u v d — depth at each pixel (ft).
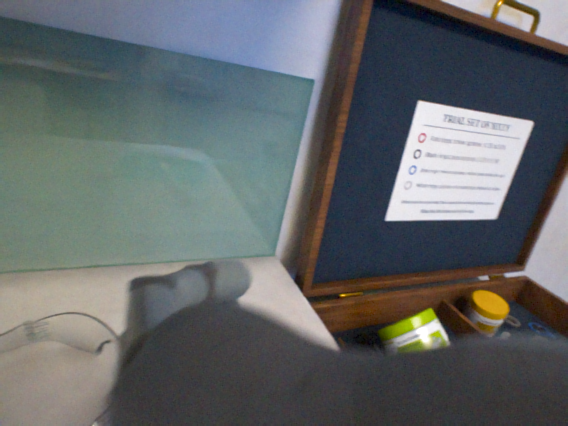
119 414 0.193
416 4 1.574
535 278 3.700
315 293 1.965
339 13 1.620
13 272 1.561
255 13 1.481
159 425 0.171
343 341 2.040
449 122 1.992
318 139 1.884
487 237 2.560
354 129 1.748
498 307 2.253
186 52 1.446
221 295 0.414
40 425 1.046
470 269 2.573
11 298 1.434
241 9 1.454
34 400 1.104
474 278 3.173
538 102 2.243
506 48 1.966
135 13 1.321
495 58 1.960
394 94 1.771
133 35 1.350
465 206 2.325
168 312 0.261
